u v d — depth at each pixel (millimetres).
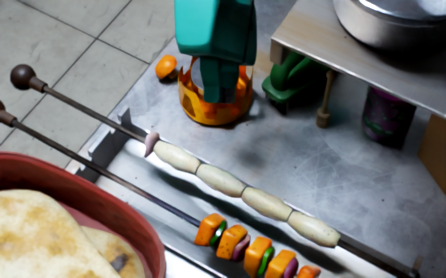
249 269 942
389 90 595
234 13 868
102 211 907
